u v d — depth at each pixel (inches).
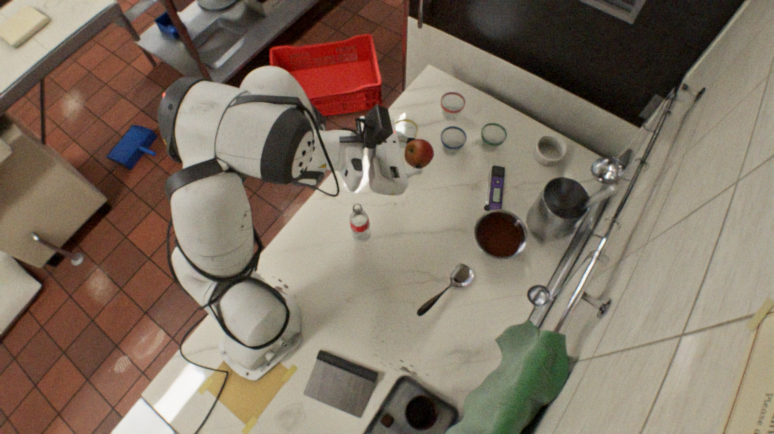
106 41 109.25
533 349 23.61
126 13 113.74
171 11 70.16
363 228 42.10
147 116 97.58
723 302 13.08
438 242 45.35
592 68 47.50
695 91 30.79
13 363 73.57
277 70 24.62
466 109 52.76
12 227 67.85
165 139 21.73
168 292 79.42
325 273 44.10
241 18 98.28
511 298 42.65
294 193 88.01
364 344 41.00
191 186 20.66
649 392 14.19
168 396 39.05
